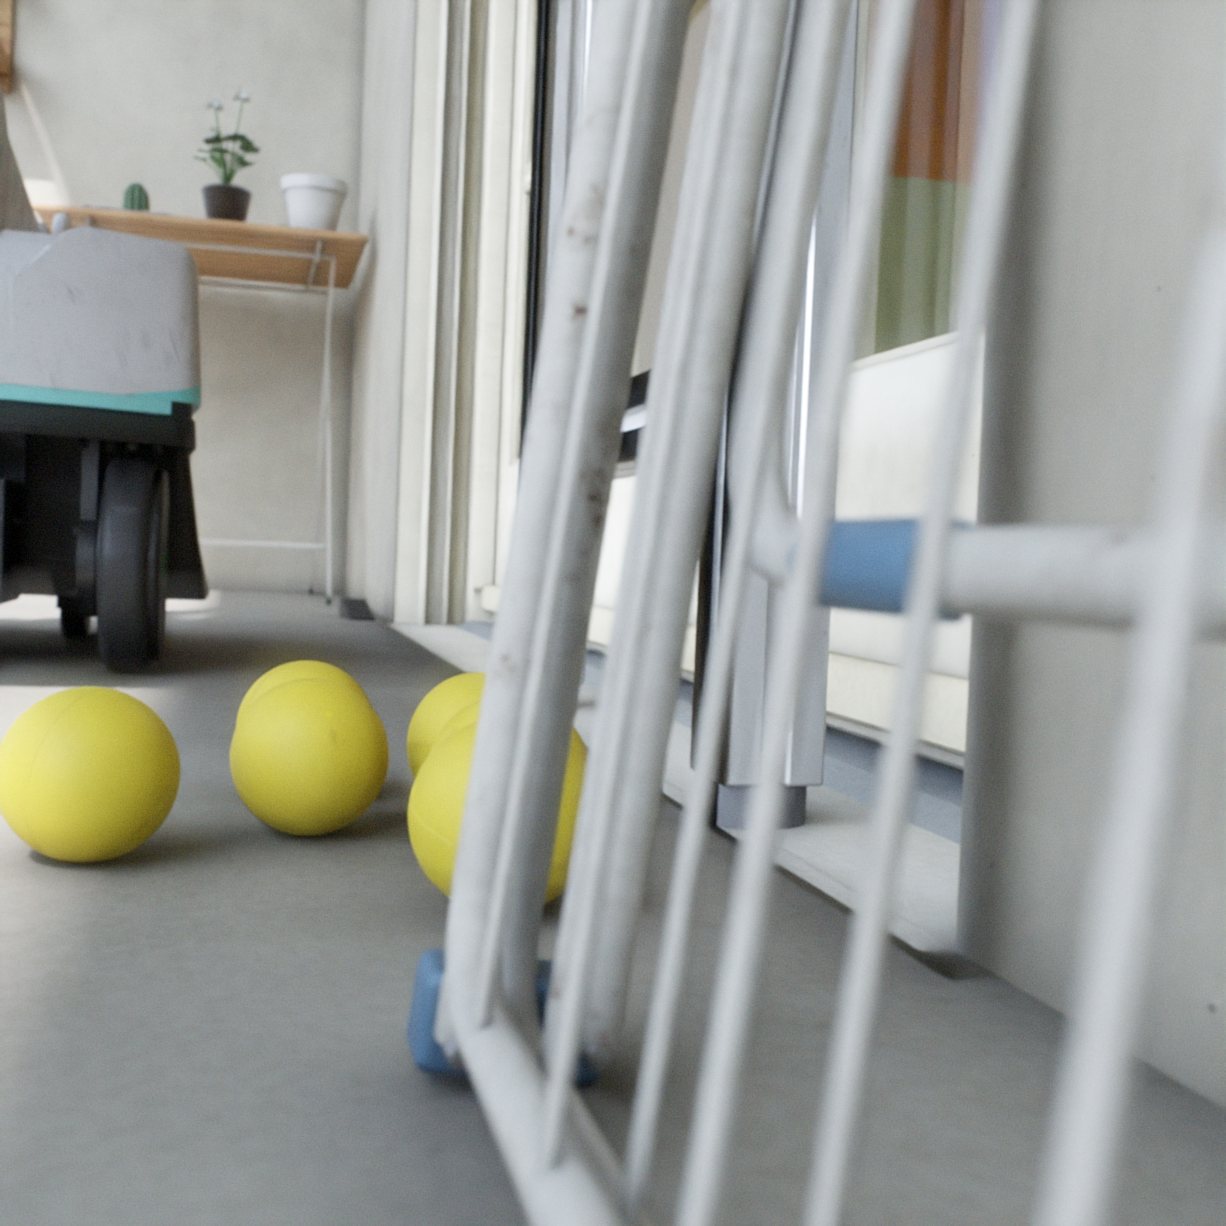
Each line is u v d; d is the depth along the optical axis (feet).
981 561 0.628
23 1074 1.028
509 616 0.963
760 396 0.669
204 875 1.652
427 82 6.983
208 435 10.376
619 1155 0.932
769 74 0.984
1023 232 1.380
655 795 0.984
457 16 6.975
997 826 1.390
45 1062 1.053
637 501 0.858
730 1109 0.469
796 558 0.470
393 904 1.555
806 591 0.467
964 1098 1.057
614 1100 1.025
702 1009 1.239
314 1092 1.017
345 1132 0.950
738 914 0.469
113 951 1.338
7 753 1.625
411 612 7.061
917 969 1.389
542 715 1.037
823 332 2.054
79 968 1.282
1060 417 1.306
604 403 1.036
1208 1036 1.080
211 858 1.741
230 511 10.435
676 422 0.659
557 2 3.446
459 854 0.972
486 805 0.961
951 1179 0.916
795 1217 0.854
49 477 4.296
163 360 3.898
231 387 10.404
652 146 1.038
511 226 6.792
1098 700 1.233
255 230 8.508
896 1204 0.877
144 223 8.443
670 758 2.742
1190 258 1.132
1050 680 1.308
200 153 10.288
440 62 6.923
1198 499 0.279
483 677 2.043
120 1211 0.827
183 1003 1.198
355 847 1.838
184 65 10.237
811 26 0.992
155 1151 0.909
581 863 0.857
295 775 1.795
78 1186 0.856
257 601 8.827
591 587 1.043
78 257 3.749
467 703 1.993
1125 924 0.278
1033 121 1.369
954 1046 1.171
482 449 6.869
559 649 1.036
